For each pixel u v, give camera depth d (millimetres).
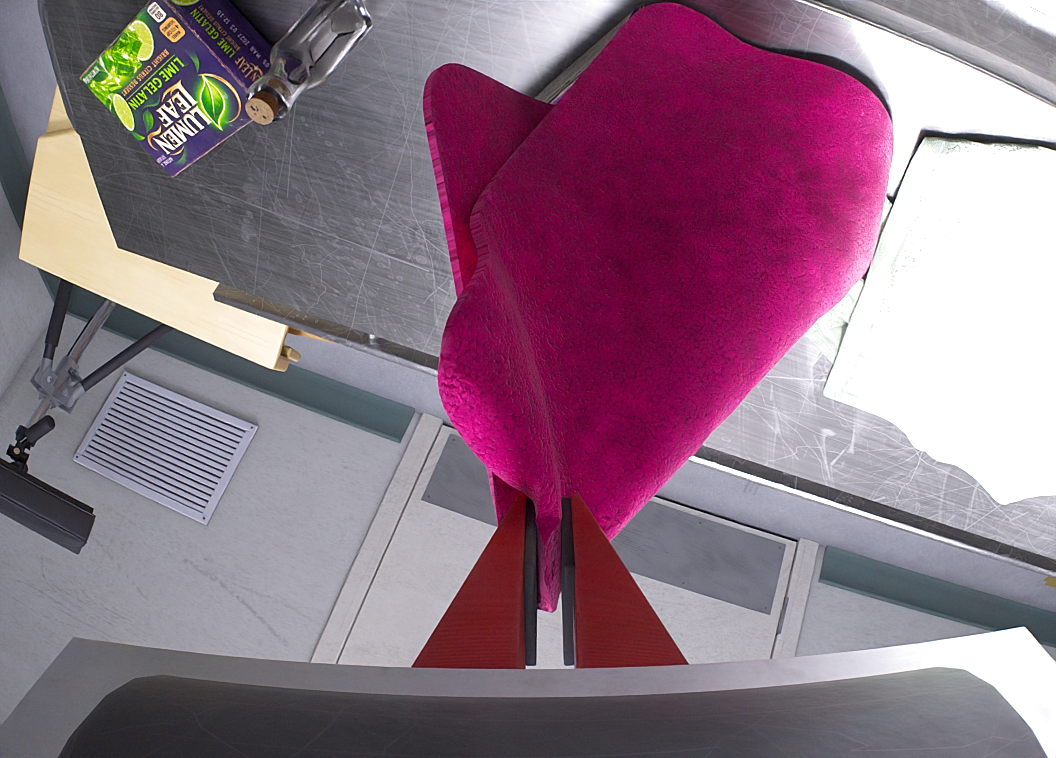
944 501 448
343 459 2246
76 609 1932
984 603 2151
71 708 75
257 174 420
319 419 2301
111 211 488
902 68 266
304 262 466
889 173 278
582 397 205
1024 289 288
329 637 1977
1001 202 283
